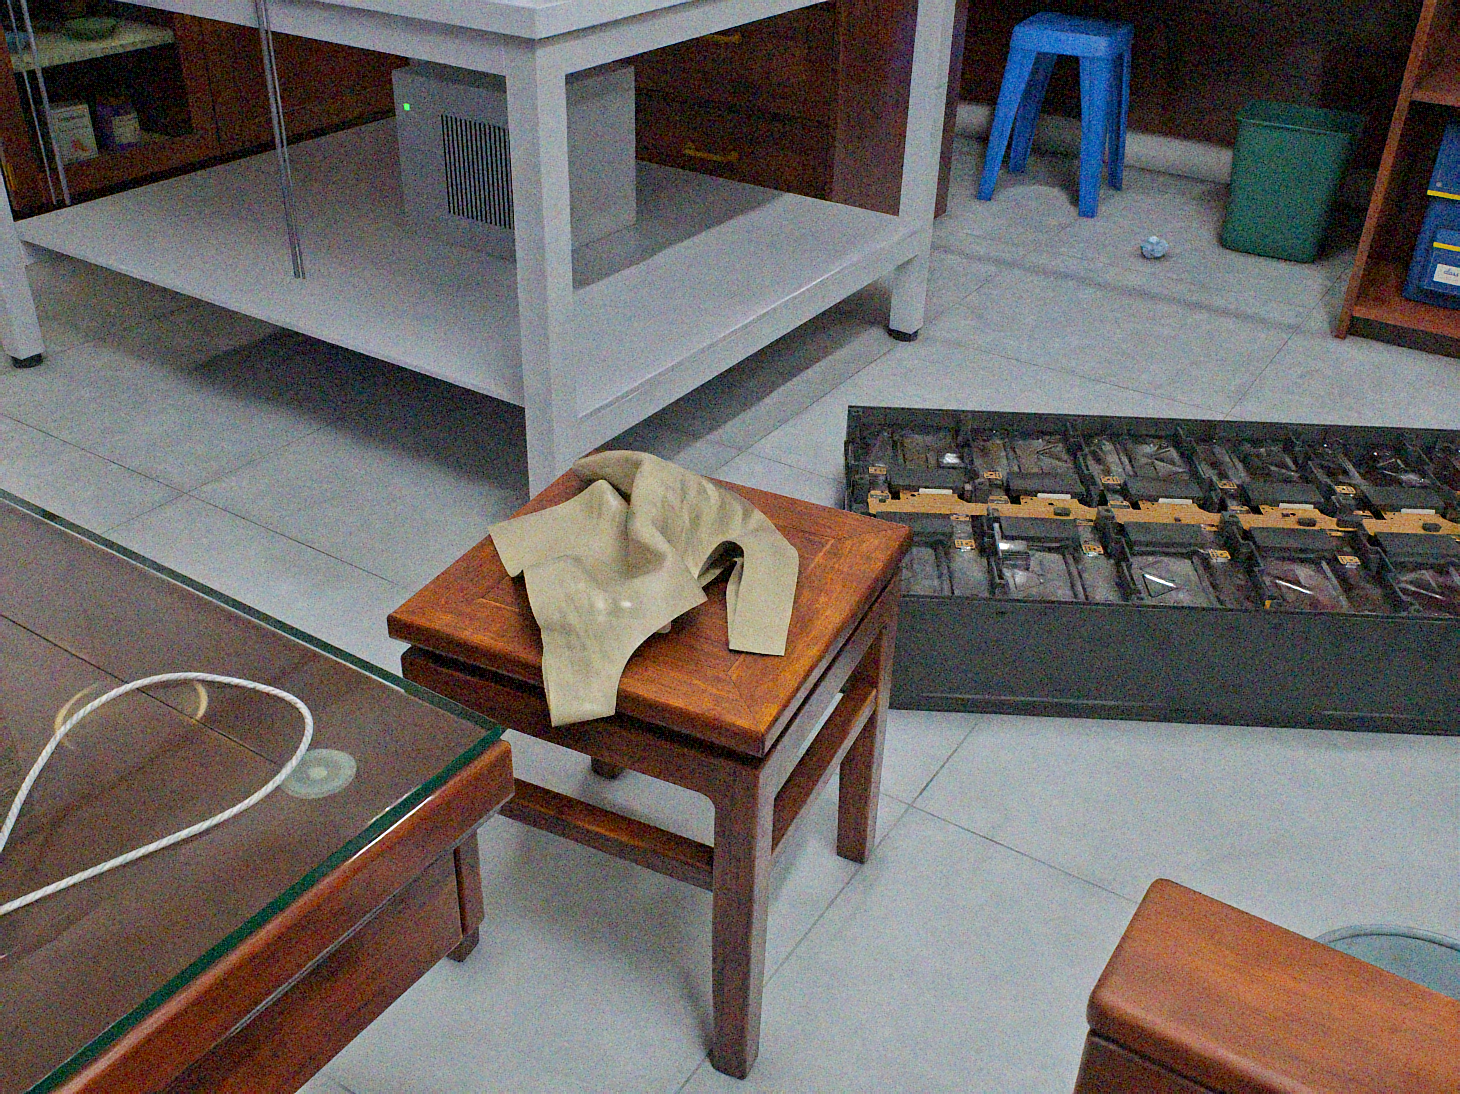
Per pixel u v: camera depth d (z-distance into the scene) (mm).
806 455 2224
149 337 2561
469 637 1100
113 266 2223
